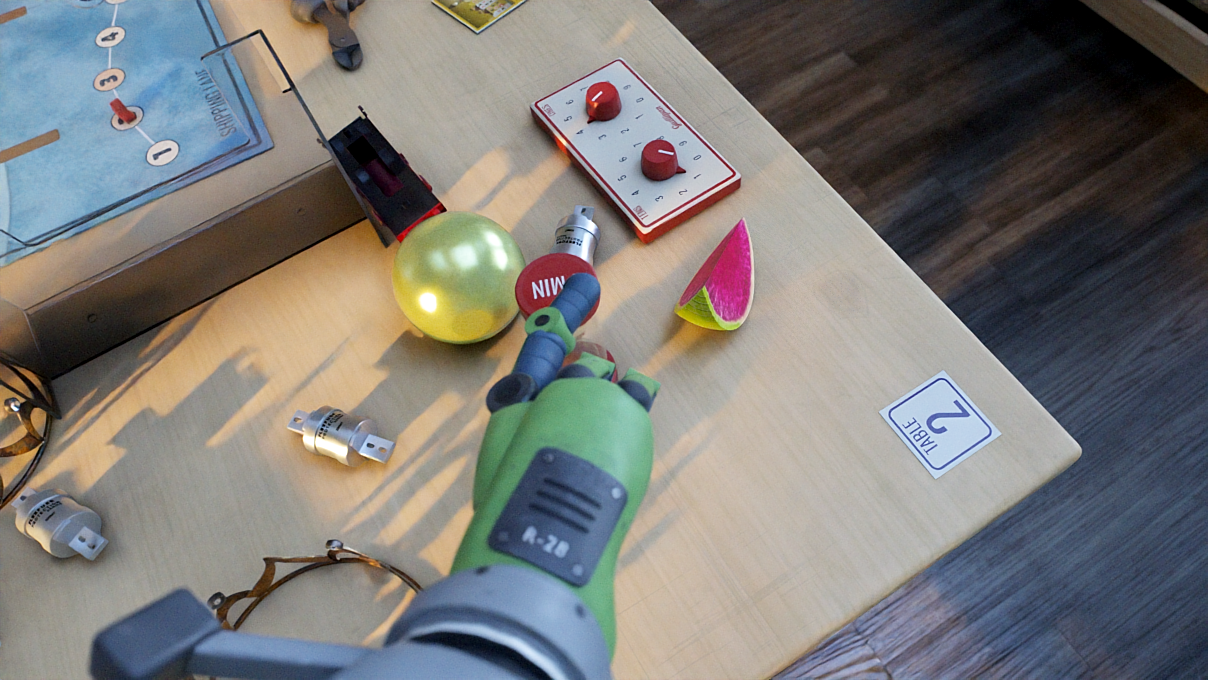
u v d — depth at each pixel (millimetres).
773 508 440
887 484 443
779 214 535
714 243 527
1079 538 1160
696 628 412
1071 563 1144
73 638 426
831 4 1735
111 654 189
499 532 242
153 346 513
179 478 468
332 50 623
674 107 587
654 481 451
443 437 471
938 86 1602
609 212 544
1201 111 1535
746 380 478
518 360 321
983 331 1332
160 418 488
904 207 1463
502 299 453
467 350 498
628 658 407
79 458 478
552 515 245
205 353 508
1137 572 1132
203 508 458
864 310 496
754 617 413
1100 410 1253
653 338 495
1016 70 1612
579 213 524
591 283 347
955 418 458
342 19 642
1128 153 1495
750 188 547
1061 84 1588
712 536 434
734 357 486
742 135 570
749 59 1667
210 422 484
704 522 438
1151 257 1383
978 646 1098
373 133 538
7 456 458
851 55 1657
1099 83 1584
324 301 522
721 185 530
